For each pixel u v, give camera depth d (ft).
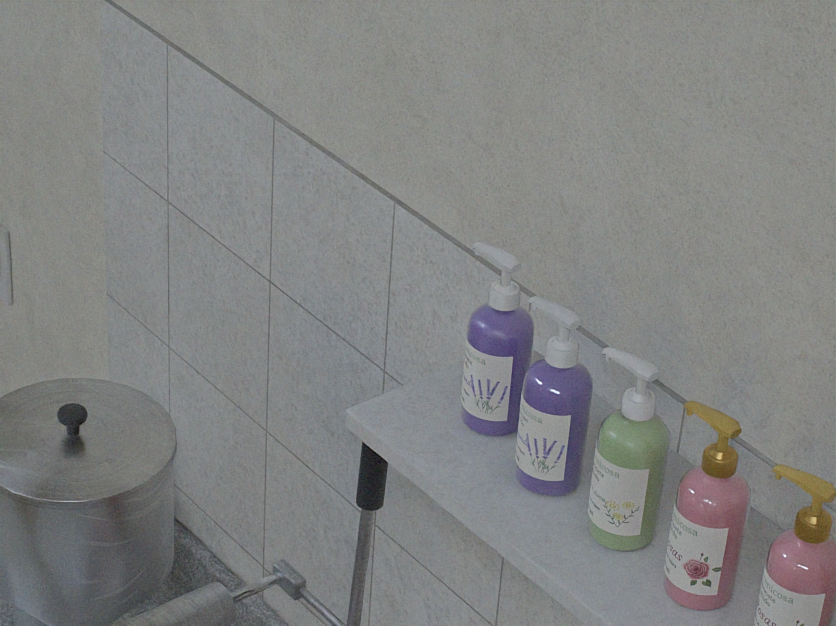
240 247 7.722
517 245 6.429
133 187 8.234
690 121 5.645
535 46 6.060
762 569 5.690
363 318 7.213
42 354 9.468
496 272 6.524
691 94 5.608
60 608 6.555
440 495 5.933
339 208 7.114
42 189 8.933
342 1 6.751
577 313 5.679
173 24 7.638
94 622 6.675
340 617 8.008
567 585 5.603
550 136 6.136
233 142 7.526
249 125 7.404
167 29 7.683
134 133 8.089
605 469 5.600
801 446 5.701
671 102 5.680
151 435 6.573
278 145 7.294
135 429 6.587
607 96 5.881
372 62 6.727
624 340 6.164
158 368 8.555
